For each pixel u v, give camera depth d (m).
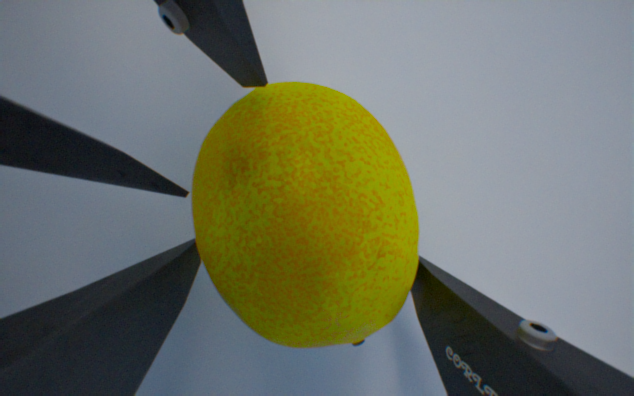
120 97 0.137
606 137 0.158
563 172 0.151
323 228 0.062
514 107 0.156
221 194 0.069
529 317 0.134
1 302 0.116
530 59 0.164
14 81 0.134
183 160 0.134
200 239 0.074
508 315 0.064
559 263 0.141
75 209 0.125
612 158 0.156
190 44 0.146
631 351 0.135
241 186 0.066
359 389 0.121
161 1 0.060
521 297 0.136
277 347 0.122
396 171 0.076
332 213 0.063
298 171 0.064
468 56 0.160
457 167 0.146
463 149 0.148
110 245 0.124
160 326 0.075
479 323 0.064
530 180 0.148
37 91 0.134
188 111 0.139
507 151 0.151
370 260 0.065
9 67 0.135
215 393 0.116
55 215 0.124
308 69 0.149
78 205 0.126
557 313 0.136
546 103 0.159
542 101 0.159
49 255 0.121
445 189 0.143
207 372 0.117
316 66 0.150
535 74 0.162
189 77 0.143
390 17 0.161
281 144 0.066
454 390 0.072
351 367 0.123
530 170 0.150
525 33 0.167
